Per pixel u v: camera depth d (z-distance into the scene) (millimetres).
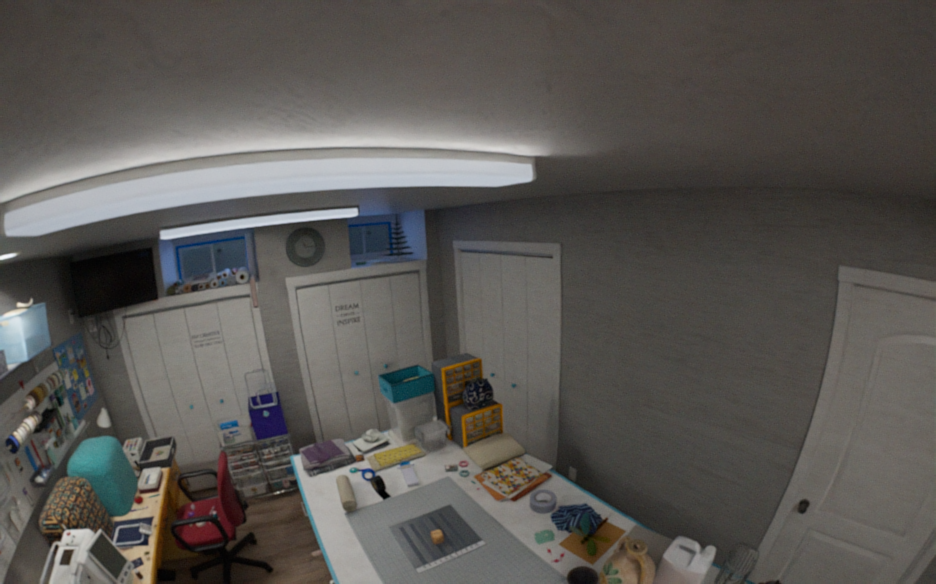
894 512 675
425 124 554
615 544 1317
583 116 520
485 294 3209
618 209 1932
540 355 2720
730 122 455
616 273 2023
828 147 449
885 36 95
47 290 1472
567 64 325
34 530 702
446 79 367
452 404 2269
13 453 735
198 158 516
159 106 272
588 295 2231
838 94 234
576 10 217
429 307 3790
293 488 2850
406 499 1741
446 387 2226
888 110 203
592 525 1385
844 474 979
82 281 1777
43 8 57
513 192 2029
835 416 1058
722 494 1522
